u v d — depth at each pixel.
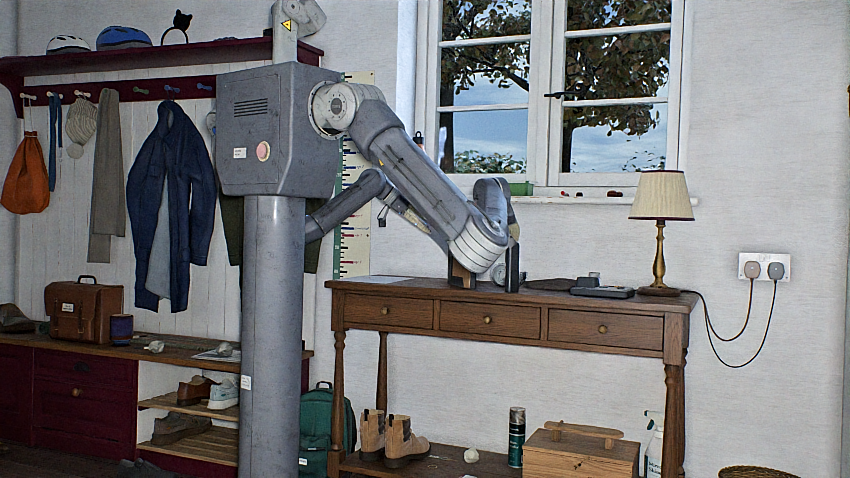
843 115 2.264
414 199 1.552
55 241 3.613
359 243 2.946
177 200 3.243
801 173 2.310
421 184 1.530
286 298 1.753
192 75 3.262
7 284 3.716
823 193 2.287
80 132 3.428
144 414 2.947
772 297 2.346
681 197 2.256
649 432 2.502
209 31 3.239
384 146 1.577
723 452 2.410
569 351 2.609
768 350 2.353
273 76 1.684
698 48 2.427
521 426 2.523
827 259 2.284
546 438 2.412
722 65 2.398
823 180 2.286
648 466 2.328
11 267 3.733
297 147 1.663
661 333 2.083
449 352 2.795
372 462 2.539
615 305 2.112
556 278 2.432
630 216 2.331
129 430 2.922
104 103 3.331
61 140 3.525
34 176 3.530
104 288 3.189
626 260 2.526
